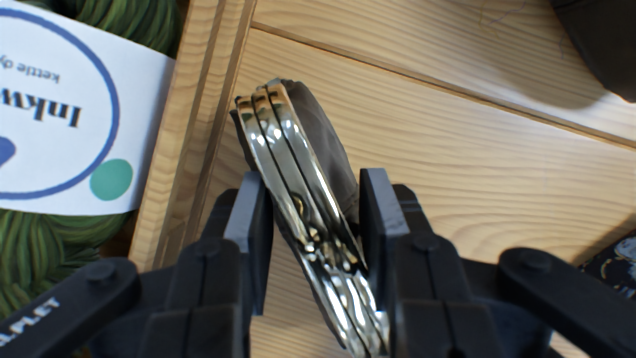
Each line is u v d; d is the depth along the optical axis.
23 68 0.112
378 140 0.188
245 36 0.177
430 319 0.057
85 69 0.119
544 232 0.194
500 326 0.076
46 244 0.137
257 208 0.099
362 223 0.119
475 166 0.190
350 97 0.186
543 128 0.189
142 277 0.083
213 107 0.161
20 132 0.115
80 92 0.119
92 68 0.120
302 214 0.106
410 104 0.187
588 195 0.192
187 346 0.054
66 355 0.064
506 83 0.186
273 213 0.129
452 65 0.185
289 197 0.106
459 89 0.187
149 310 0.075
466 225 0.193
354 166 0.190
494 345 0.053
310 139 0.122
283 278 0.195
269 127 0.110
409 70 0.185
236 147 0.188
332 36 0.183
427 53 0.184
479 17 0.183
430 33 0.183
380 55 0.184
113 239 0.186
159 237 0.133
